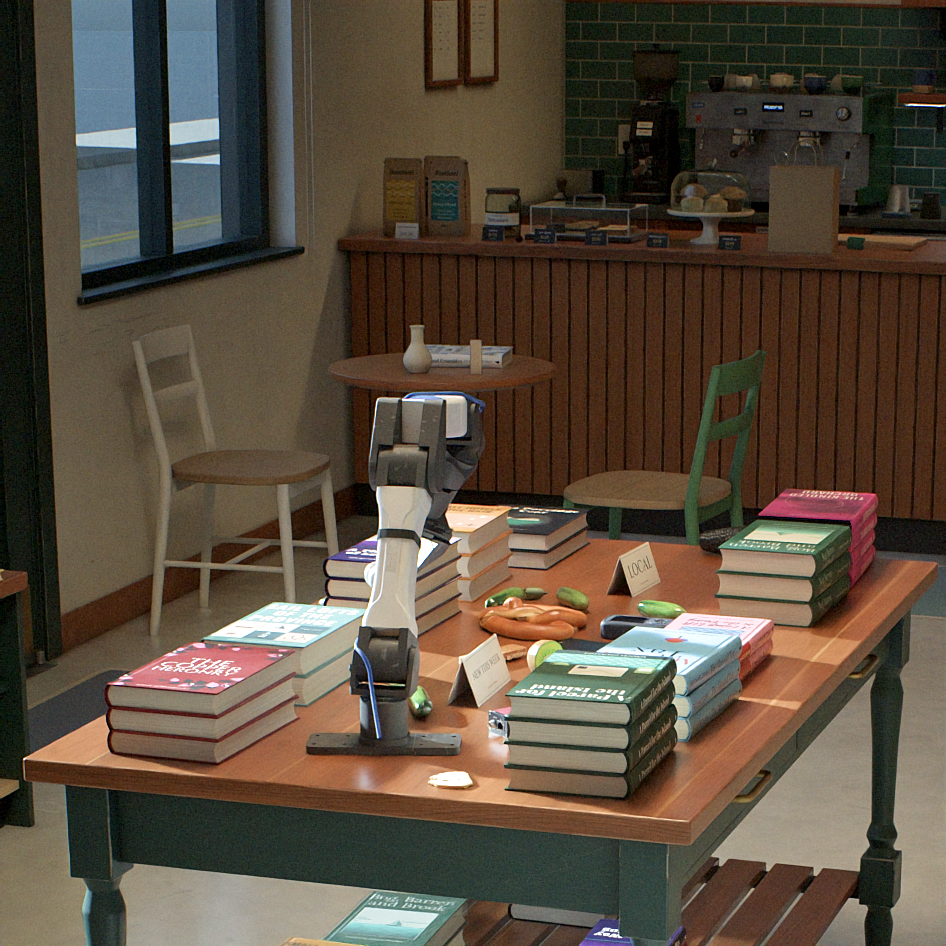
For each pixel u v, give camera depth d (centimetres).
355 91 871.6
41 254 684.4
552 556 468.8
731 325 848.9
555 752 337.5
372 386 692.9
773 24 1040.3
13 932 511.5
